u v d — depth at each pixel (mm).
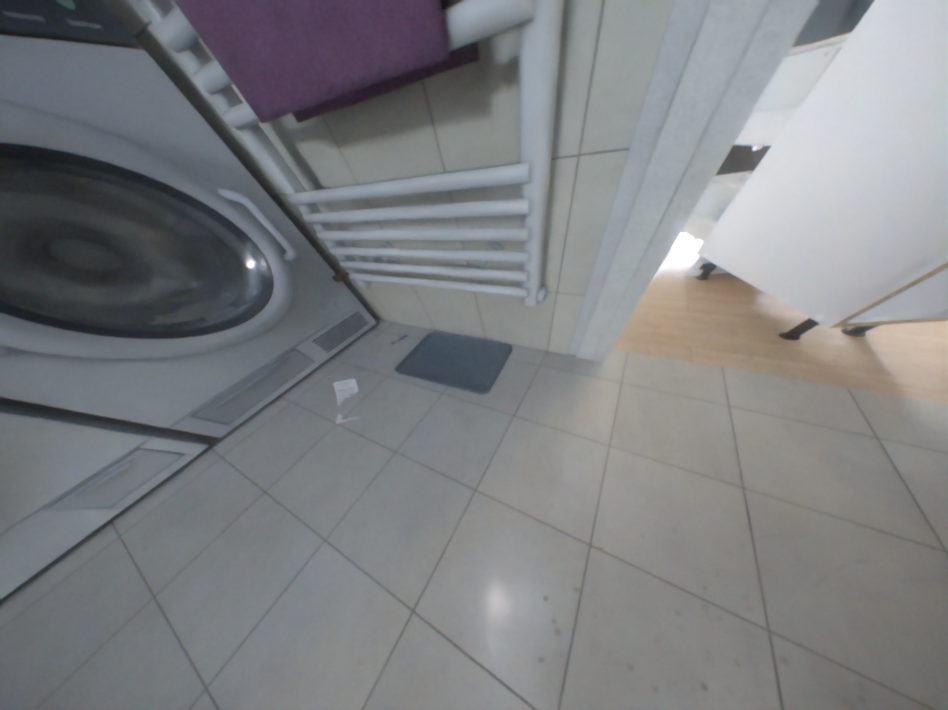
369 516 420
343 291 727
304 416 614
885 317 473
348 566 372
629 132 252
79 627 362
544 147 241
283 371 654
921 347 517
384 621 323
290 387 705
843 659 255
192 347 454
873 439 402
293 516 438
